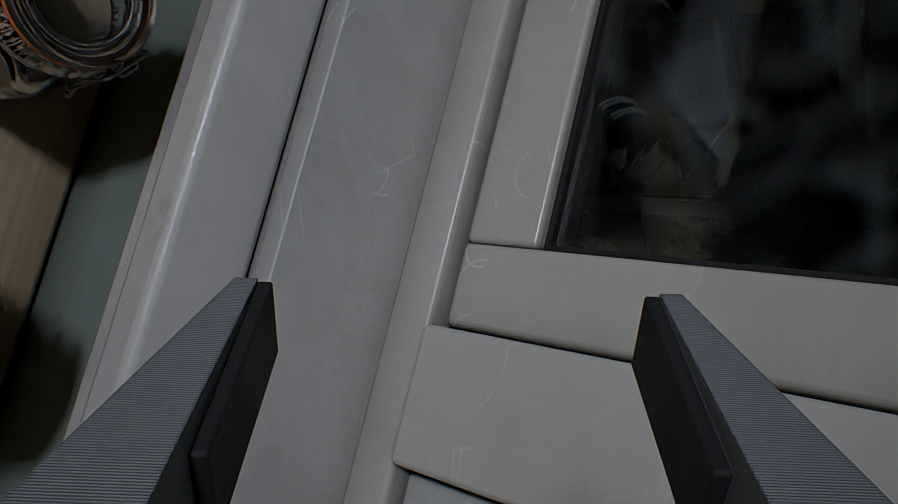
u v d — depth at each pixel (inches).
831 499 2.73
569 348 12.05
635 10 59.81
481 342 12.38
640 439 10.37
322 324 12.72
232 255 11.77
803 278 10.14
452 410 12.37
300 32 12.37
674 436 3.52
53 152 16.23
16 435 15.27
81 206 16.25
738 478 2.98
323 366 12.82
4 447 15.44
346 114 12.72
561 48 13.66
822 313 9.86
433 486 12.78
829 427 9.04
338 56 12.49
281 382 12.19
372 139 13.21
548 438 11.20
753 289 10.47
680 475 3.42
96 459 2.77
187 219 11.15
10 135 15.58
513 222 13.26
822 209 60.44
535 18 14.22
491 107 14.19
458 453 12.08
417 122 14.01
